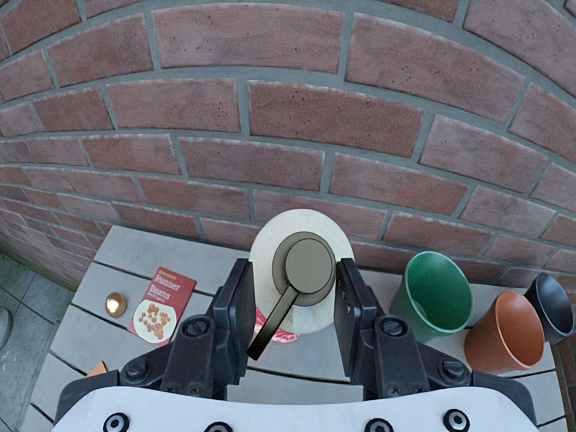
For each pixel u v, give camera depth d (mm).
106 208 449
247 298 96
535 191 261
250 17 197
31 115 285
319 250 90
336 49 210
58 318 971
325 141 284
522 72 171
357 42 200
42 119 291
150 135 308
